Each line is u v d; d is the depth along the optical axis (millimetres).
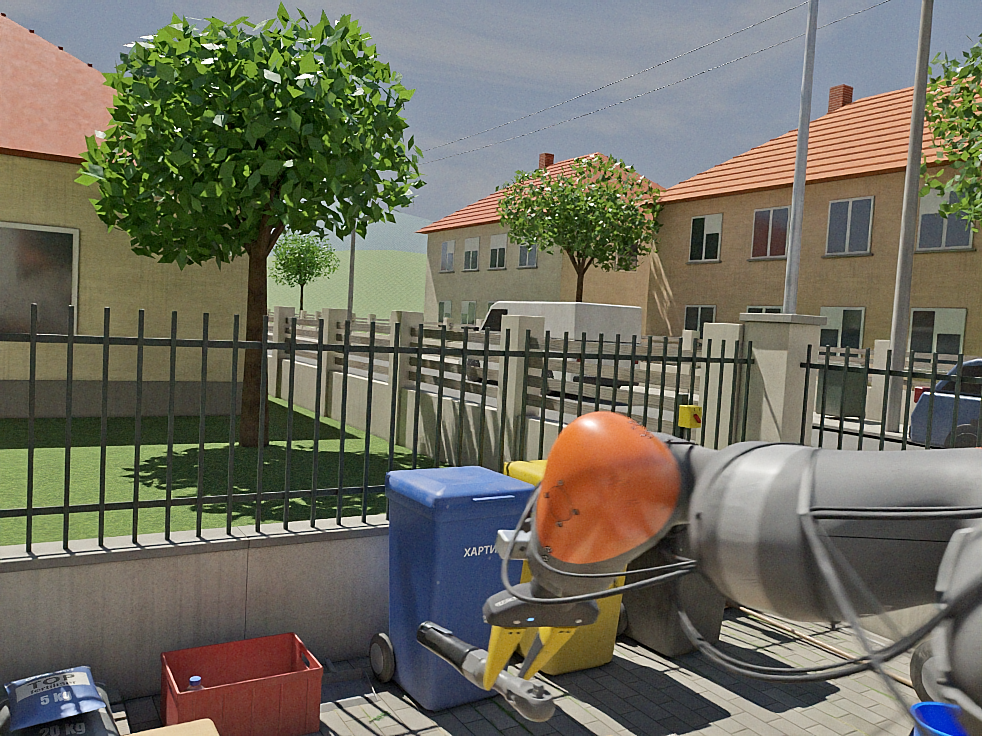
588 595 659
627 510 720
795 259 6396
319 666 2883
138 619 3032
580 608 879
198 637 3153
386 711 3057
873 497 555
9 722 2482
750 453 631
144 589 3034
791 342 4636
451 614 3018
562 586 801
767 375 4749
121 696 3022
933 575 553
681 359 4521
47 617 2871
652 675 3510
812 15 6296
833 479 573
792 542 565
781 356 4665
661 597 3691
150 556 3025
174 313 3087
